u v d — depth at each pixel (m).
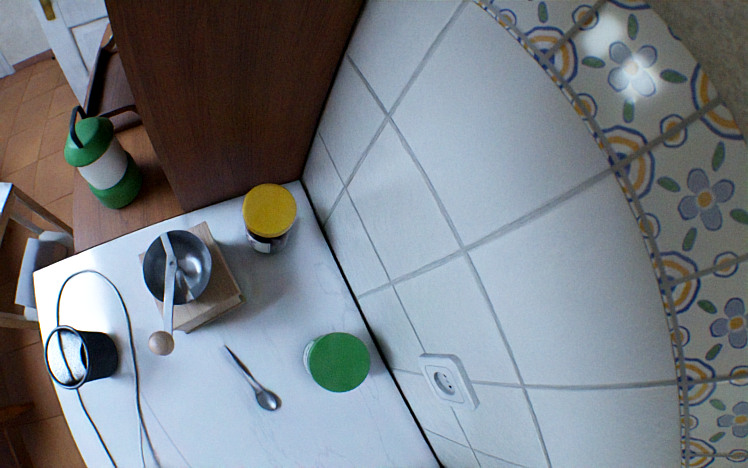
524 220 0.170
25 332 0.621
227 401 0.345
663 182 0.080
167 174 0.318
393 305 0.375
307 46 0.250
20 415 0.434
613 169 0.105
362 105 0.291
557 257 0.153
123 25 0.119
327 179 0.436
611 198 0.111
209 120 0.280
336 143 0.372
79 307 0.290
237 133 0.329
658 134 0.076
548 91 0.124
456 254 0.241
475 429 0.282
